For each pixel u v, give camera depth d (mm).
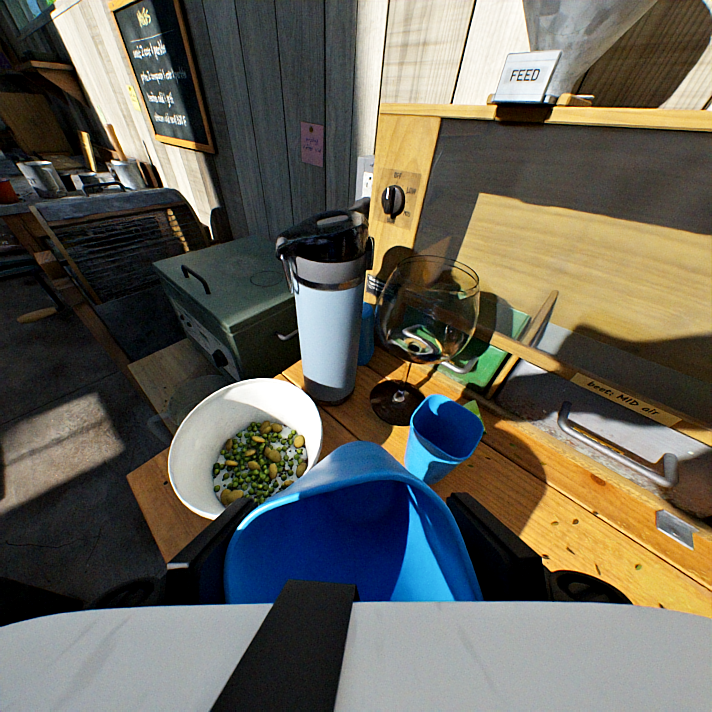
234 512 83
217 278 587
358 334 320
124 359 912
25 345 1652
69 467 1116
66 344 1672
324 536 132
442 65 388
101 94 1302
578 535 281
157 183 1312
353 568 121
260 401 340
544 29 217
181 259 651
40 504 1011
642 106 291
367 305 417
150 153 1245
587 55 218
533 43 232
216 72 705
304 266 244
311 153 618
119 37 910
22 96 1682
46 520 974
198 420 293
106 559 897
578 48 215
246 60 619
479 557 70
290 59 544
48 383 1439
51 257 764
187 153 1011
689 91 269
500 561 59
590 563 263
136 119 1170
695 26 251
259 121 683
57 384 1437
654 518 295
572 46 215
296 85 563
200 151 943
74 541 930
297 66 541
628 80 289
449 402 288
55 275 766
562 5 200
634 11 196
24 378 1459
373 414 384
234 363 554
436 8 363
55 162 1648
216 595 65
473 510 78
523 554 57
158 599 52
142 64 906
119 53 996
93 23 1020
